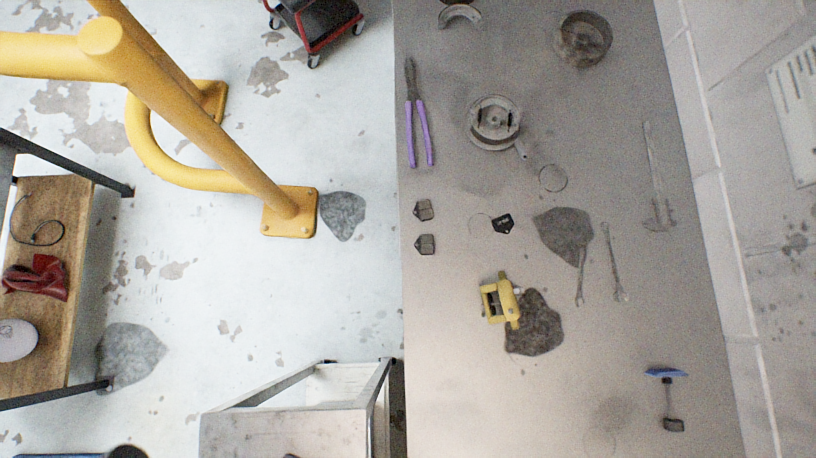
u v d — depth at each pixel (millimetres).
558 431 680
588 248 751
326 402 1289
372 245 1643
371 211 1674
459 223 760
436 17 861
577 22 854
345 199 1684
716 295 734
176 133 1745
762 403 641
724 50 692
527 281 736
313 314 1579
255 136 1745
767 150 618
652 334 717
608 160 791
